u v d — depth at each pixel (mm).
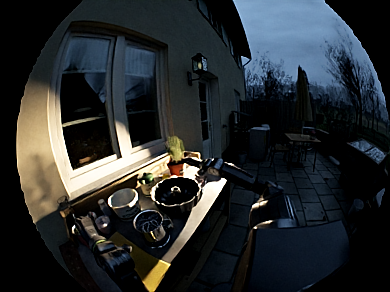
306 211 1094
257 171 2469
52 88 235
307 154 2918
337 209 814
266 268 66
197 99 1656
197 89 1635
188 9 1128
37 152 170
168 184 673
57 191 278
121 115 768
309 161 2463
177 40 1102
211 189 703
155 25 761
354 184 834
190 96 1490
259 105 4313
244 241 974
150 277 188
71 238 164
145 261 247
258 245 99
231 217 1361
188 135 1513
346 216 584
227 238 1051
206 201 598
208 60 1905
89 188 488
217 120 2668
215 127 2736
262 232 116
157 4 647
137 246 302
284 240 93
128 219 430
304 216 1036
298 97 2005
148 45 856
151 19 689
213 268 707
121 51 628
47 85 173
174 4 851
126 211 418
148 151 1043
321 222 801
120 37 564
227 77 3055
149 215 398
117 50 593
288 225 129
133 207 450
